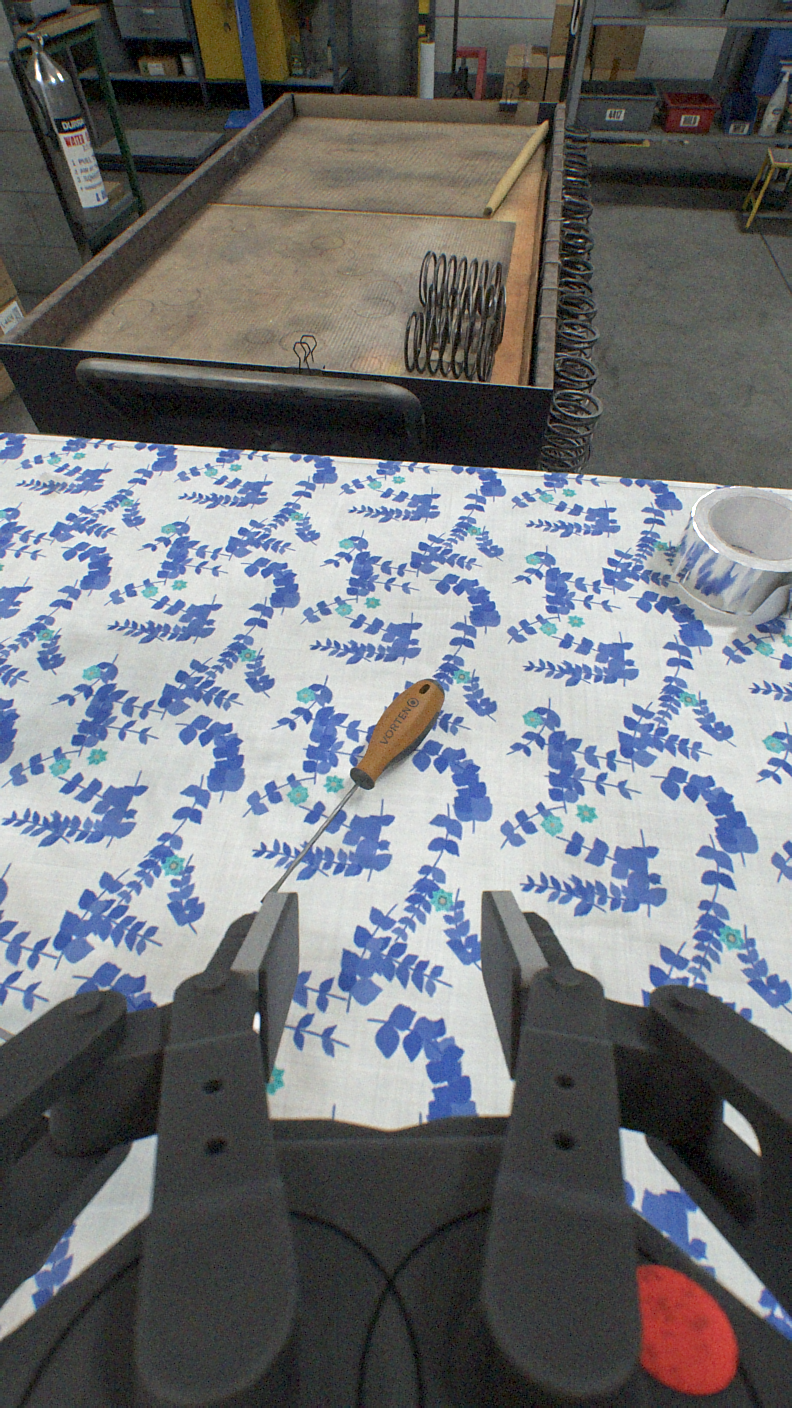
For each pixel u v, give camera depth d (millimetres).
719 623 495
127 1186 289
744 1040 87
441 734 435
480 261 1210
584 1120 67
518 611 504
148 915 362
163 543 555
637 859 381
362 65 5230
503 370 967
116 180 4027
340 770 418
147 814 400
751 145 4423
